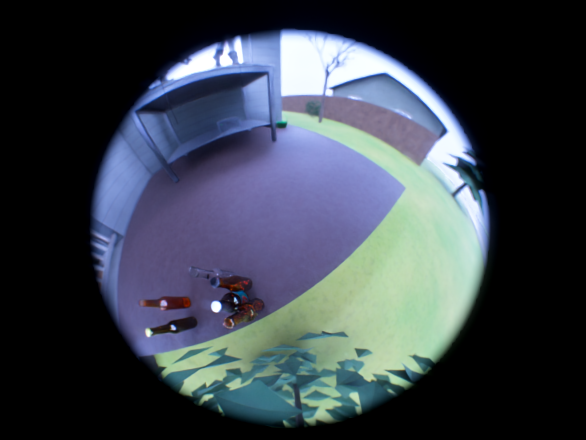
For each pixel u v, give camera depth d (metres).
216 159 0.972
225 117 1.275
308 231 0.534
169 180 0.856
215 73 0.261
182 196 0.679
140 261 0.375
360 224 0.561
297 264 0.455
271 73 0.444
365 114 3.327
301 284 0.413
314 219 0.570
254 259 0.461
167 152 1.052
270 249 0.486
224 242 0.495
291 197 0.645
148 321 0.208
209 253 0.462
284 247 0.492
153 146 0.393
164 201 0.665
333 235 0.525
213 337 0.272
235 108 1.227
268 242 0.502
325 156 0.964
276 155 0.939
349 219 0.576
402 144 2.839
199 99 0.752
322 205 0.620
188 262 0.428
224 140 1.381
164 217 0.571
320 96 4.312
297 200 0.634
